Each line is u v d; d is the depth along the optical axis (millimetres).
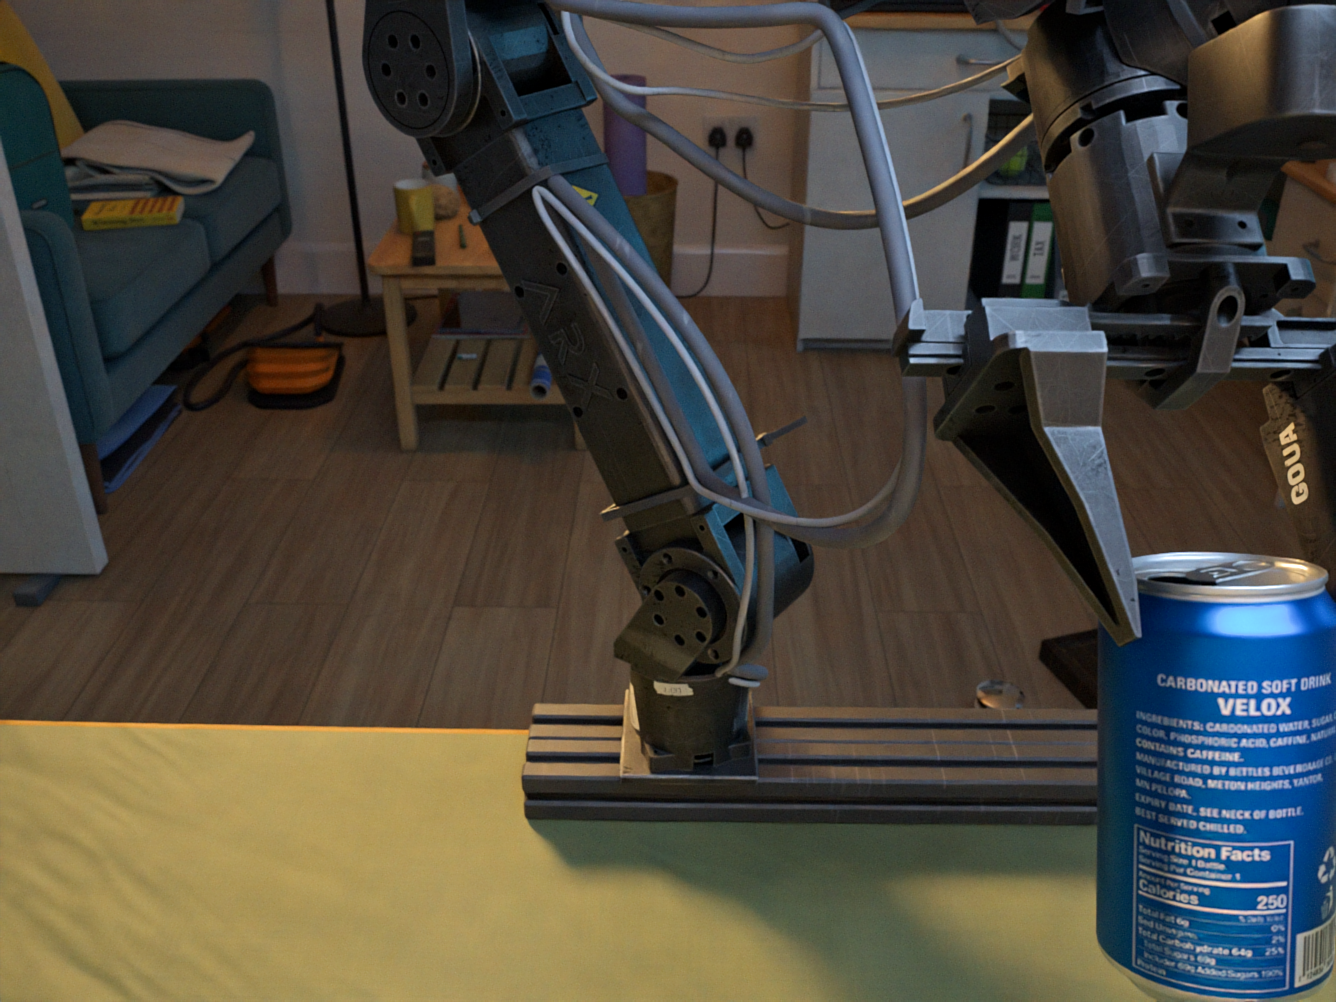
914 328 336
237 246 2942
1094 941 570
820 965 559
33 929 574
